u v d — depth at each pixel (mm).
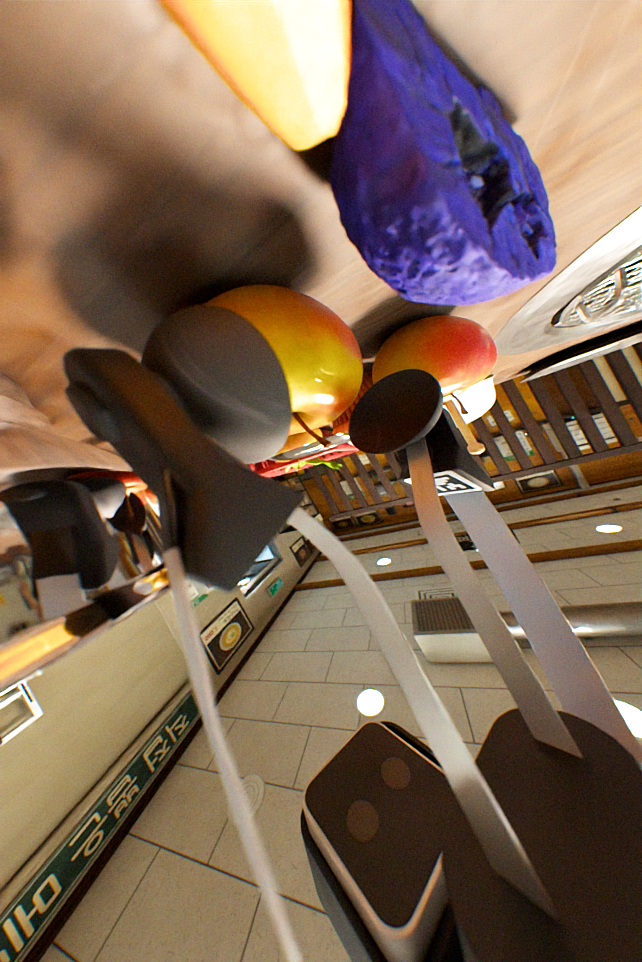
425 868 66
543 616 76
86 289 62
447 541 68
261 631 2642
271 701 1792
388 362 128
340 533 5378
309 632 2438
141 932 951
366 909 61
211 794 1332
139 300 69
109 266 58
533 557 2426
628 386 1011
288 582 3428
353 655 1980
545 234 57
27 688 1161
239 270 70
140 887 1071
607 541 2413
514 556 81
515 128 56
